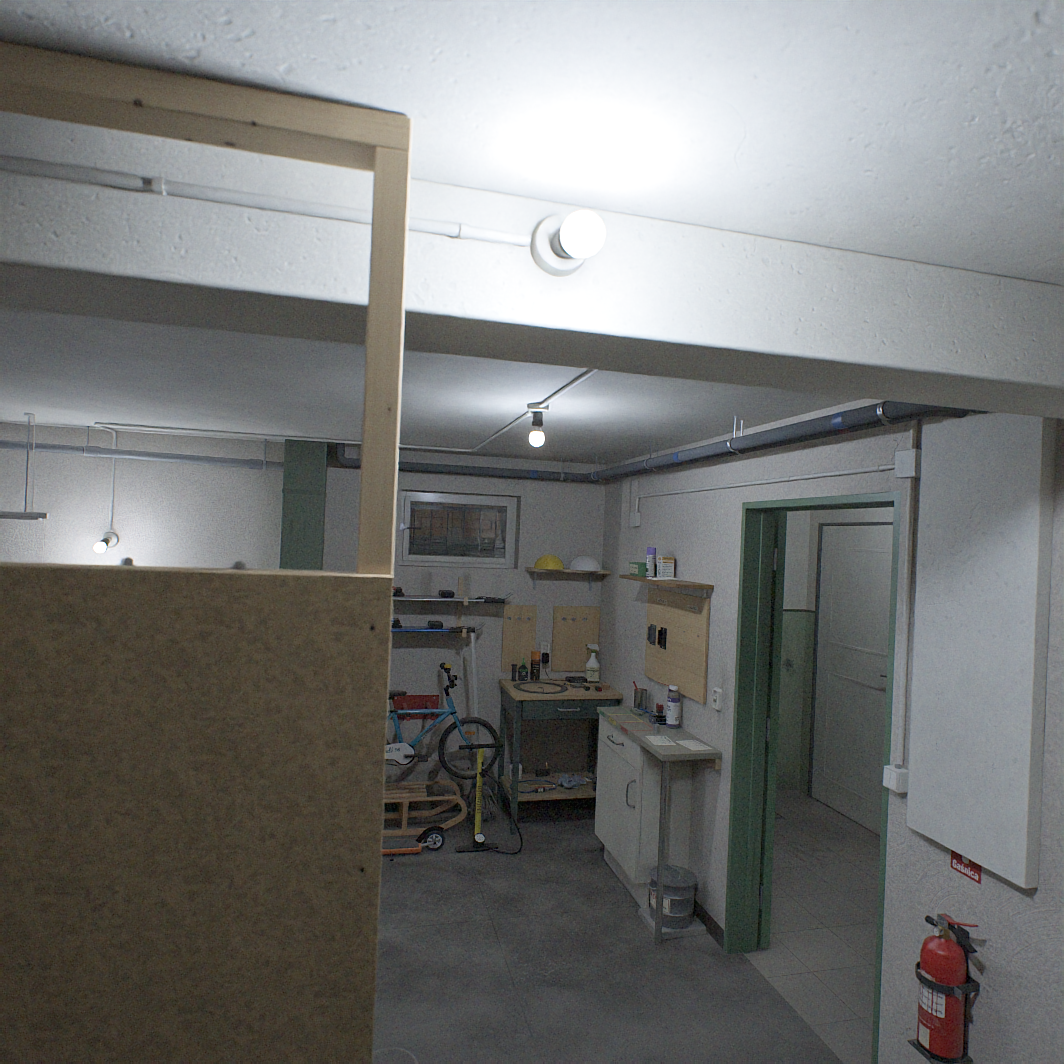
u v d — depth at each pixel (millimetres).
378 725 884
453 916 3384
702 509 3564
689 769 3542
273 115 859
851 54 757
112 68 816
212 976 839
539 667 4777
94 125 871
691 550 3661
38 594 791
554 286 1110
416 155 997
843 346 1242
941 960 1919
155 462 4255
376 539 894
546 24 732
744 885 3186
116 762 812
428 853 4039
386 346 895
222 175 990
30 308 1125
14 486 4074
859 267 1248
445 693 4354
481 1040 2561
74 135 944
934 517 2081
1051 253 1229
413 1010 2706
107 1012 811
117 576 810
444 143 963
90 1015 807
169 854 826
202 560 4324
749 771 3188
